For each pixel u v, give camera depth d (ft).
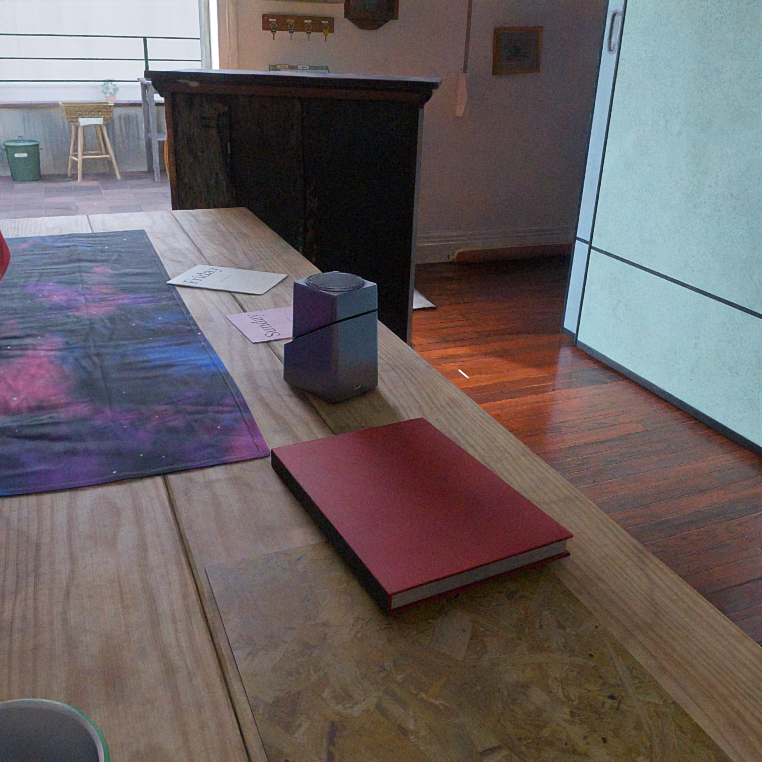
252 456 2.164
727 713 1.382
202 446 2.204
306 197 5.811
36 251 4.037
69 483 1.998
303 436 2.291
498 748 1.287
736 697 1.418
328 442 2.139
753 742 1.324
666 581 1.727
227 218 4.917
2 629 1.508
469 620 1.574
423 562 1.640
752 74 6.795
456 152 12.713
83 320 3.092
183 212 5.036
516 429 7.694
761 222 6.932
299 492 1.936
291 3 10.778
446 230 13.224
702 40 7.260
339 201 5.791
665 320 8.247
